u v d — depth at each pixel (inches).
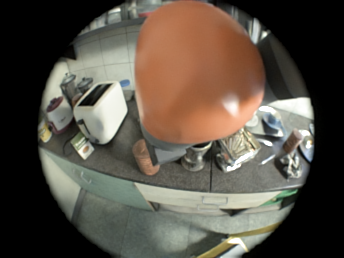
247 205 25.14
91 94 21.57
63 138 23.38
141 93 4.13
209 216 41.80
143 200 29.93
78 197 39.80
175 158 11.13
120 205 43.75
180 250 33.20
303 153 20.07
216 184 18.24
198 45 2.23
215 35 2.13
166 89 3.02
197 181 18.65
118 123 24.64
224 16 2.20
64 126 23.72
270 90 5.08
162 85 3.04
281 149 21.93
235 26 2.23
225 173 19.37
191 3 2.27
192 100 2.93
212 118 3.46
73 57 26.66
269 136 24.29
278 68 3.92
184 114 3.38
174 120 3.74
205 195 20.91
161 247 33.89
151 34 2.75
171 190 20.89
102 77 32.92
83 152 19.67
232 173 19.30
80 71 31.40
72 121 25.68
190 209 41.90
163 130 4.74
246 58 2.36
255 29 11.31
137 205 37.22
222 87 2.65
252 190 17.14
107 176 21.93
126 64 29.79
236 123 4.00
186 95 2.85
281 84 4.19
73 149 21.62
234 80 2.57
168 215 42.40
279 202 35.74
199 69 2.40
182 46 2.35
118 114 24.24
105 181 24.78
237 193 18.05
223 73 2.42
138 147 16.77
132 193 26.84
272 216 37.67
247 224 37.76
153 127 5.30
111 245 31.94
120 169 19.64
